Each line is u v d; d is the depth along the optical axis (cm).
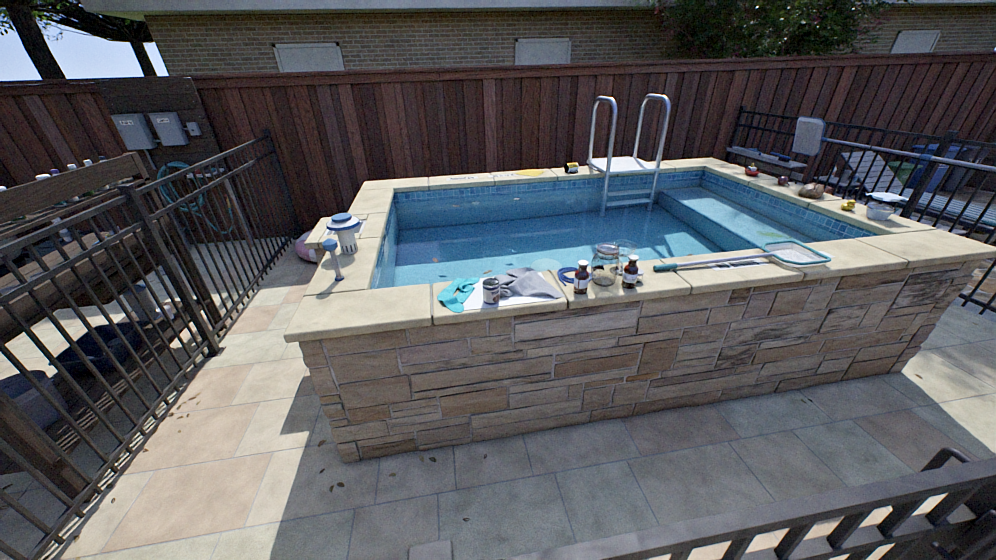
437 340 167.4
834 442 201.2
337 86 404.1
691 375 209.3
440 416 193.1
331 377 167.9
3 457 172.8
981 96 541.3
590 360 190.1
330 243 174.3
